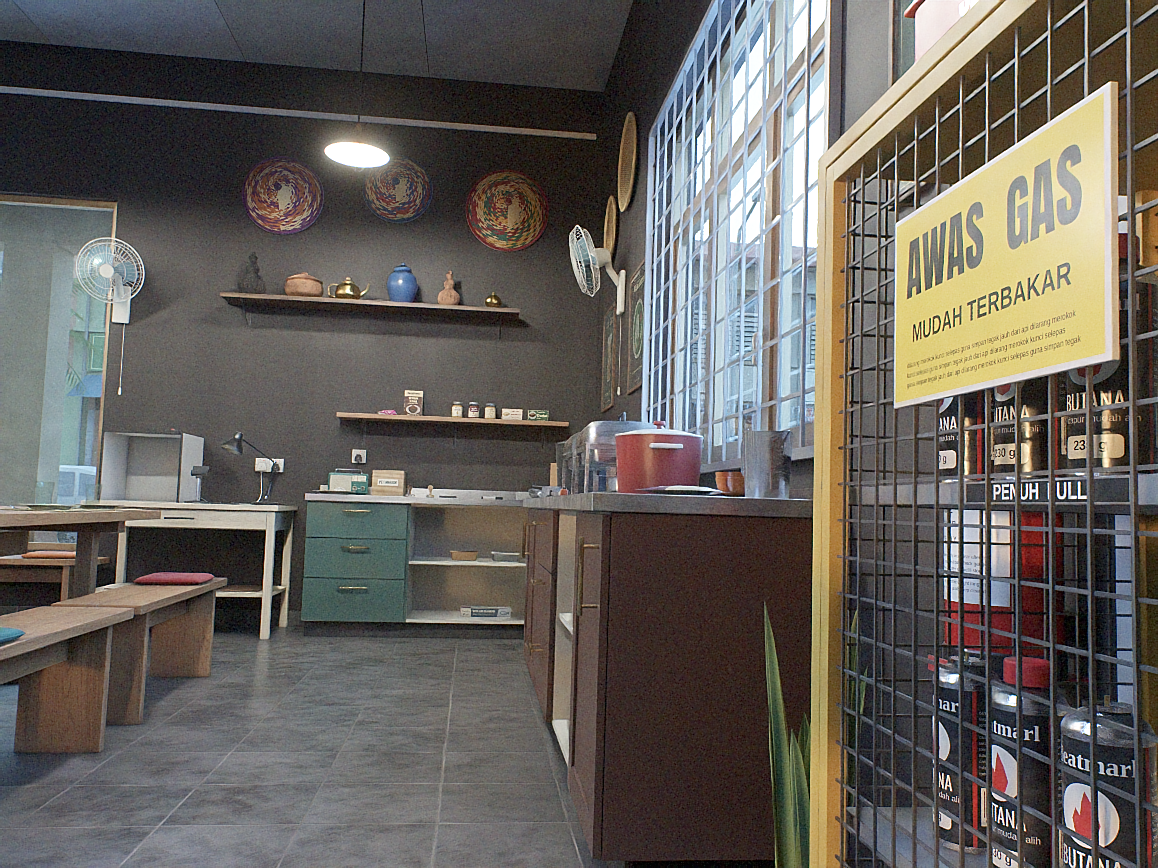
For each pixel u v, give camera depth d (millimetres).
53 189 6028
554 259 6369
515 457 6245
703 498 1974
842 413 1030
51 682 2952
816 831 1022
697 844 1932
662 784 1932
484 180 6317
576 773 2273
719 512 1975
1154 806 543
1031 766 813
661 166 4419
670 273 3884
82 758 2884
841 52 2150
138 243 6064
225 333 6086
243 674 4313
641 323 4617
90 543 4074
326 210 6216
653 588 1958
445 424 6207
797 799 1459
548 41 5814
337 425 6127
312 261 6182
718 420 3054
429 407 6203
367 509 5585
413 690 4061
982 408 928
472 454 6213
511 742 3224
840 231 1044
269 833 2285
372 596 5554
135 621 3334
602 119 6476
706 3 3518
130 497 5915
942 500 847
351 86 6293
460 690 4092
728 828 1941
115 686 3311
